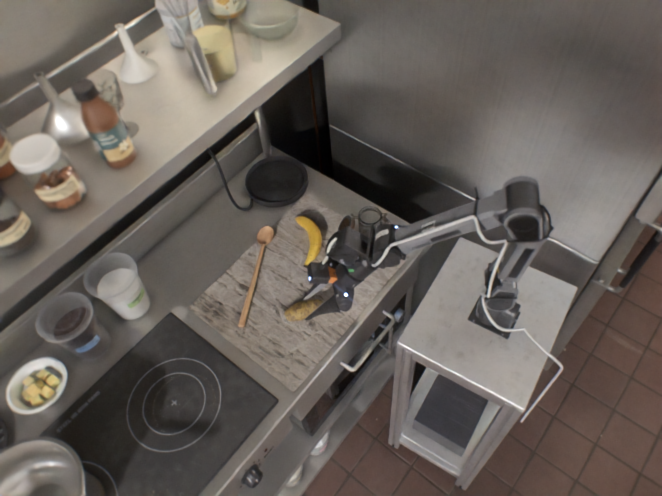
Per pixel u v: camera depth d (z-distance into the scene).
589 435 1.966
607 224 1.161
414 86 1.249
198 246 1.444
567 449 1.944
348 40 1.287
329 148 2.060
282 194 1.508
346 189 1.524
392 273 1.355
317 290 1.273
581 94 0.991
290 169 1.560
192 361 1.252
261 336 1.279
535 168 1.183
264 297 1.339
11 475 1.023
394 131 1.407
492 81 1.098
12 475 1.024
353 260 1.105
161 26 1.197
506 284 1.102
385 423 2.036
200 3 1.167
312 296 1.332
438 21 1.083
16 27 0.964
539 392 2.065
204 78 0.942
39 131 0.965
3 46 0.962
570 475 1.895
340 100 1.466
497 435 1.327
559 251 1.315
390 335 1.552
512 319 1.186
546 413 2.021
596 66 0.937
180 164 0.929
